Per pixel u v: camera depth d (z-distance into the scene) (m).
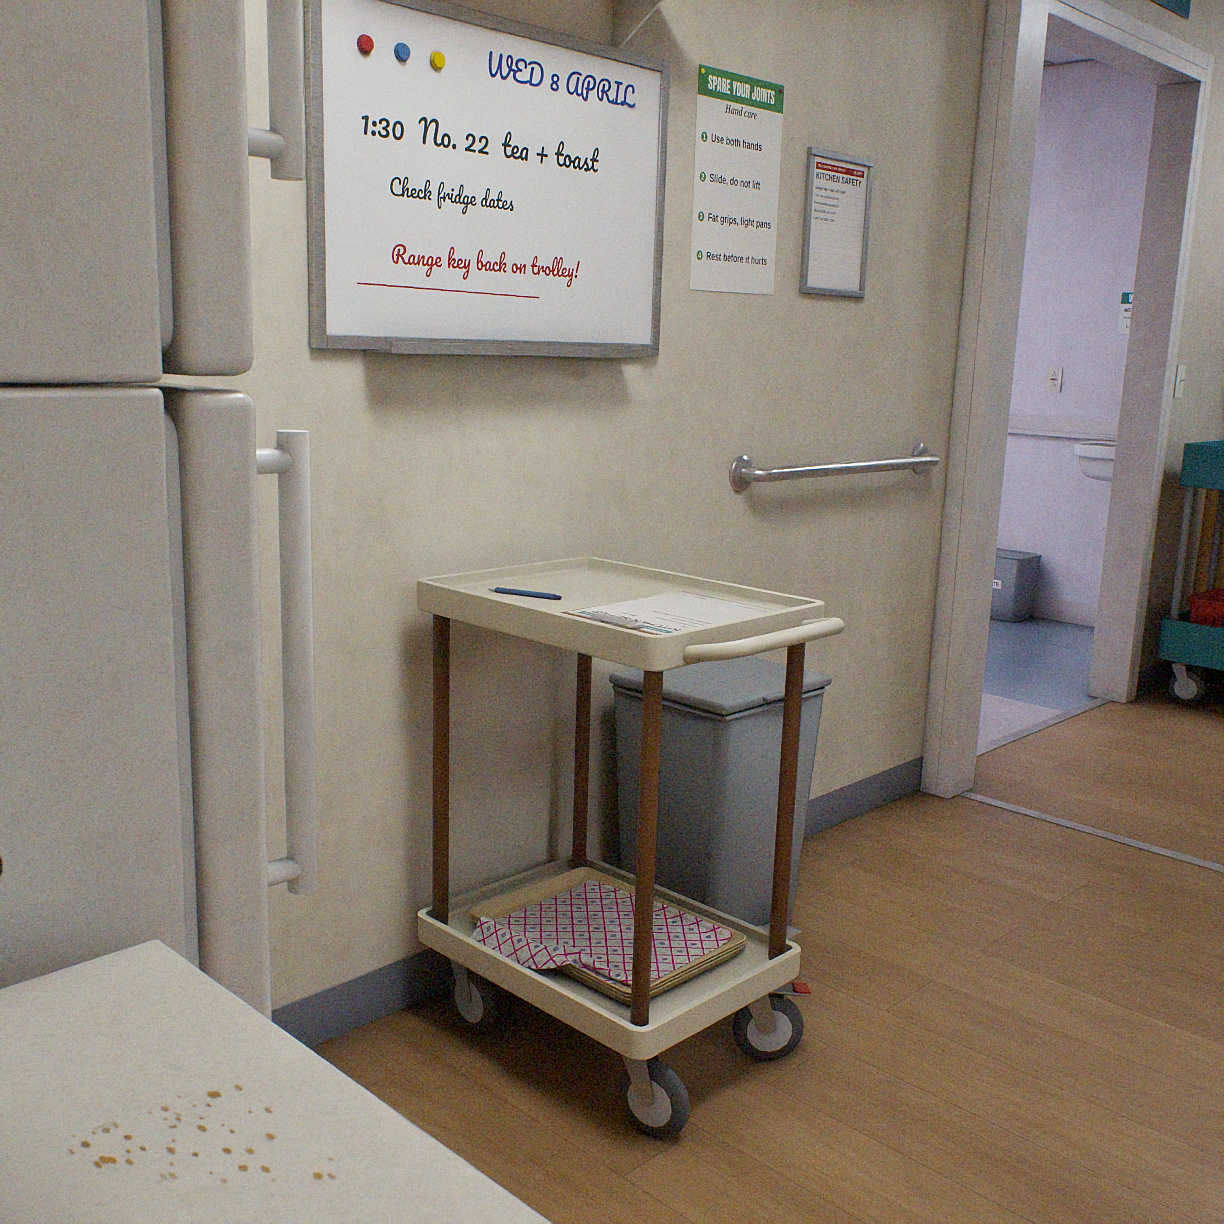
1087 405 5.808
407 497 2.181
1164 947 2.711
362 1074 2.155
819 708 2.592
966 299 3.339
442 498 2.235
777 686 2.497
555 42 2.221
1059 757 3.976
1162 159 4.288
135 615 0.773
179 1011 0.691
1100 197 5.646
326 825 2.177
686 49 2.476
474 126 2.134
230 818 0.845
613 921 2.282
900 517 3.328
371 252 2.033
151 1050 0.653
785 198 2.769
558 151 2.273
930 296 3.251
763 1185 1.901
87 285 0.719
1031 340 5.954
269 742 2.067
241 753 0.842
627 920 2.288
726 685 2.492
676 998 2.053
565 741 2.565
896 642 3.422
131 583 0.768
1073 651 5.416
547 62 2.222
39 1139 0.579
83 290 0.718
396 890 2.313
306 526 0.888
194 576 0.801
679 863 2.516
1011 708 4.512
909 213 3.119
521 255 2.254
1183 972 2.603
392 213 2.049
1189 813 3.519
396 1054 2.218
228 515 0.806
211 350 0.779
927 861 3.131
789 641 1.850
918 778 3.629
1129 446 4.490
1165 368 4.370
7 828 0.739
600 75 2.314
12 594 0.718
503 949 2.173
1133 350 4.437
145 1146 0.576
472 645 2.344
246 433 0.805
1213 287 4.578
